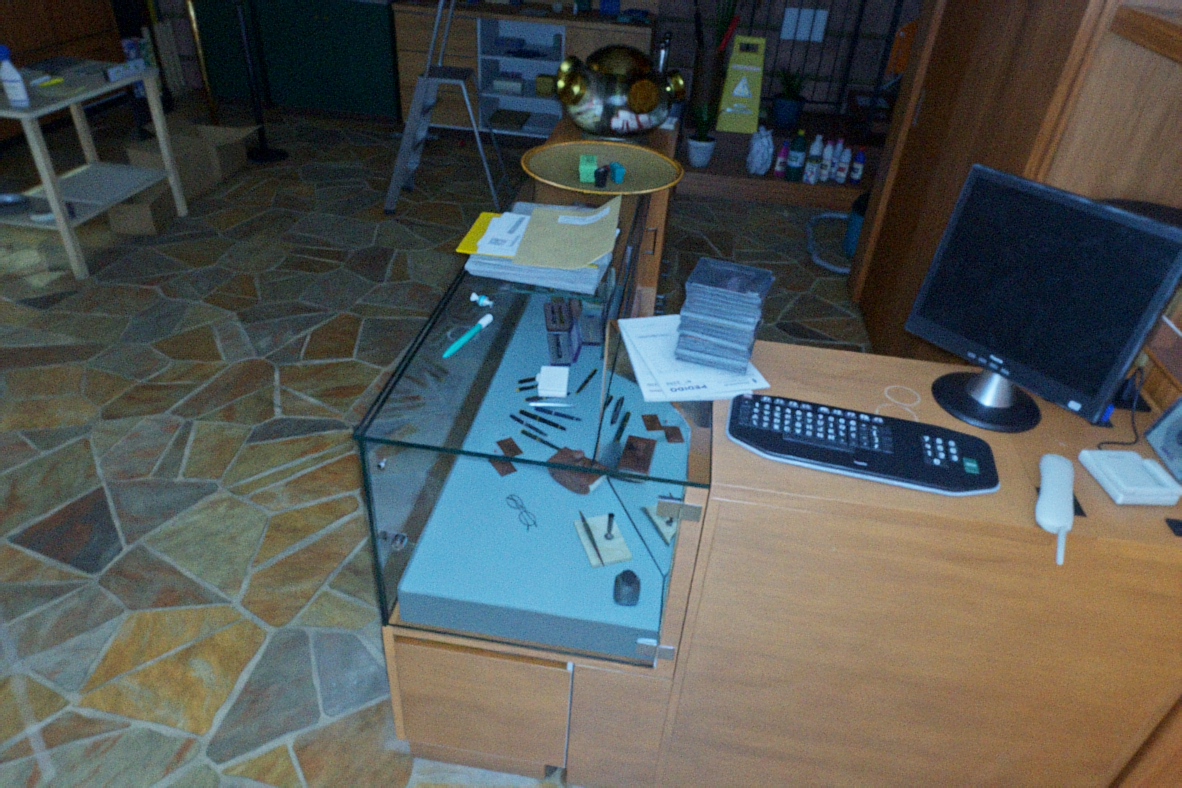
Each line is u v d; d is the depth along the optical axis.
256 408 3.017
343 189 4.954
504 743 1.778
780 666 1.498
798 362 1.604
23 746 1.874
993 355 1.449
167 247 4.120
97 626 2.164
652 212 2.589
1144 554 1.229
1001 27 2.512
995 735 1.518
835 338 3.747
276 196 4.789
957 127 2.793
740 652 1.493
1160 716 1.423
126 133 5.576
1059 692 1.427
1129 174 2.132
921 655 1.426
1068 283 1.332
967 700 1.474
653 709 1.629
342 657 2.123
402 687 1.715
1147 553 1.228
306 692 2.031
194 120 5.921
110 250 4.049
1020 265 1.387
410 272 4.058
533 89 5.887
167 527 2.478
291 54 5.890
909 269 3.127
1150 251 1.235
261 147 5.314
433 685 1.694
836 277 4.313
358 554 2.432
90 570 2.319
